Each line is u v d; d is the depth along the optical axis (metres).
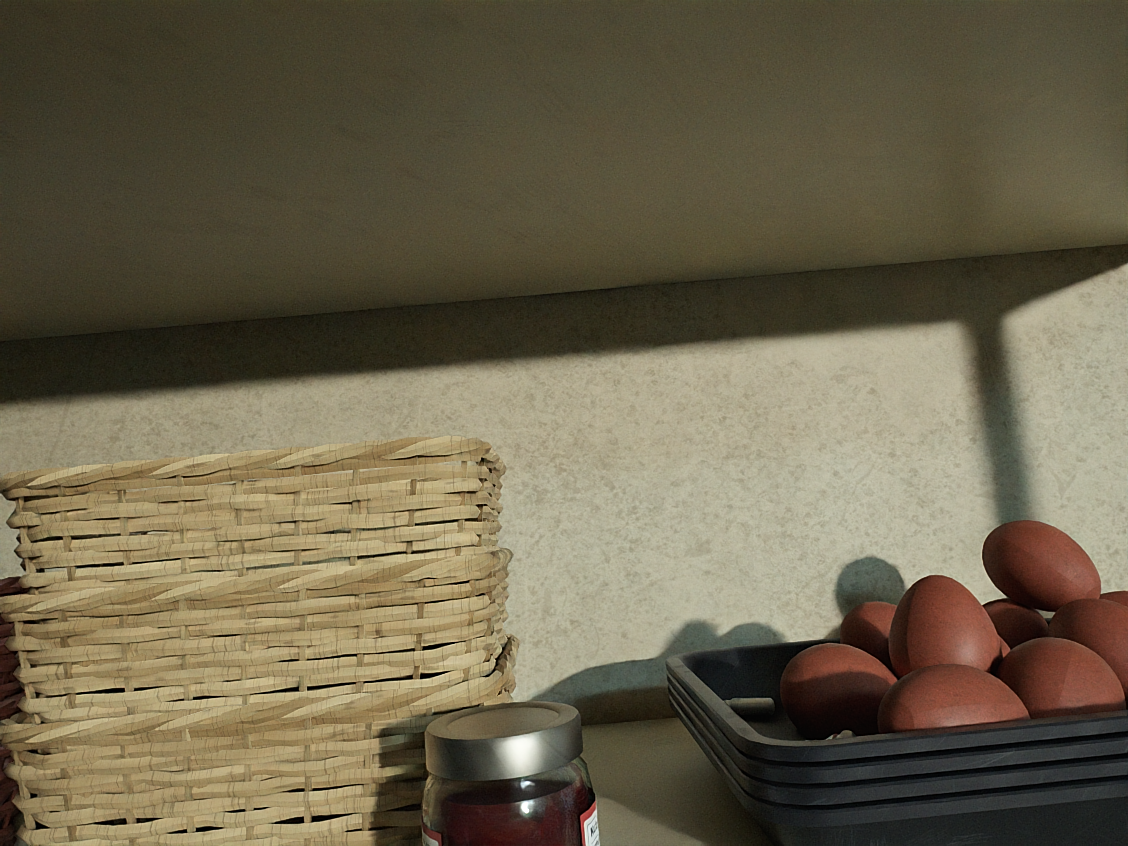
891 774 0.319
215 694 0.372
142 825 0.361
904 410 0.713
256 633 0.376
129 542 0.375
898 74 0.407
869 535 0.699
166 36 0.329
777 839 0.360
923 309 0.726
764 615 0.690
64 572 0.381
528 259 0.631
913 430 0.711
